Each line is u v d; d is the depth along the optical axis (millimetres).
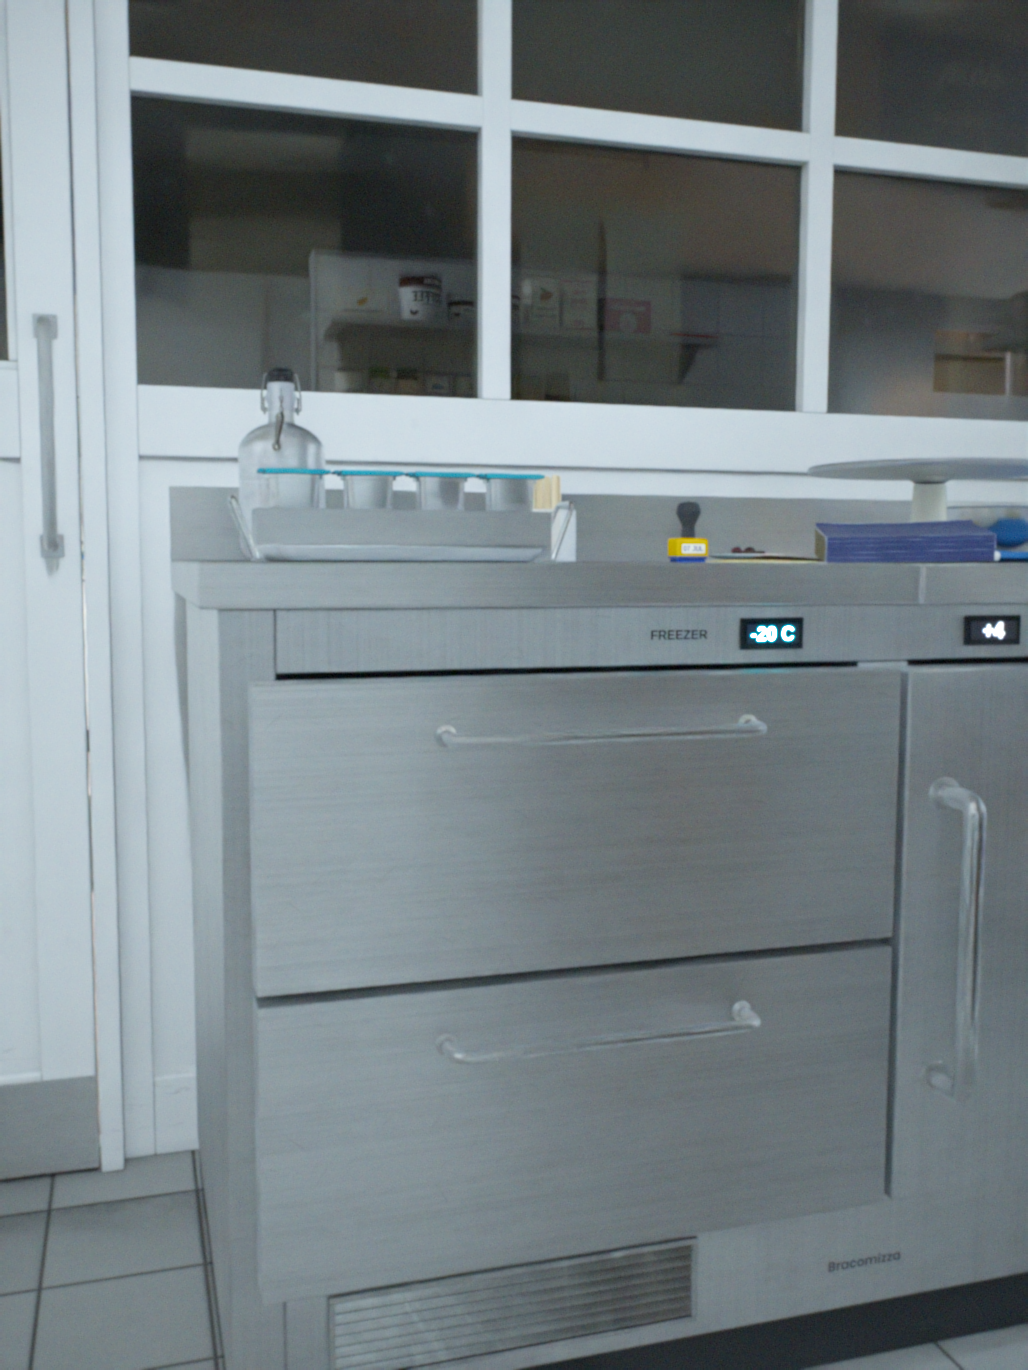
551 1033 1190
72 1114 1843
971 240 9090
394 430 1922
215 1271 1396
